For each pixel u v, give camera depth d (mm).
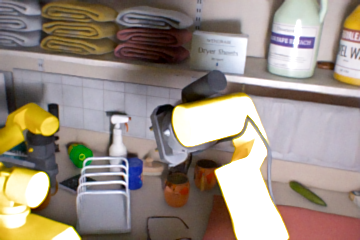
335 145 1214
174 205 1376
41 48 1374
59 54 1296
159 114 745
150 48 1259
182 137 583
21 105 1800
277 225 541
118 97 1668
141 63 1245
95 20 1283
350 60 1129
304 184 1593
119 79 1648
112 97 1674
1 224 722
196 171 1497
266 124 1246
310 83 1133
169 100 1617
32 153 1243
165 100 1621
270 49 1214
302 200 1489
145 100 1643
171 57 1262
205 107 566
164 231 1255
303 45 1143
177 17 1216
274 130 1249
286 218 1361
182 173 1451
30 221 754
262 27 1439
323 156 1232
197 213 1362
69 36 1340
